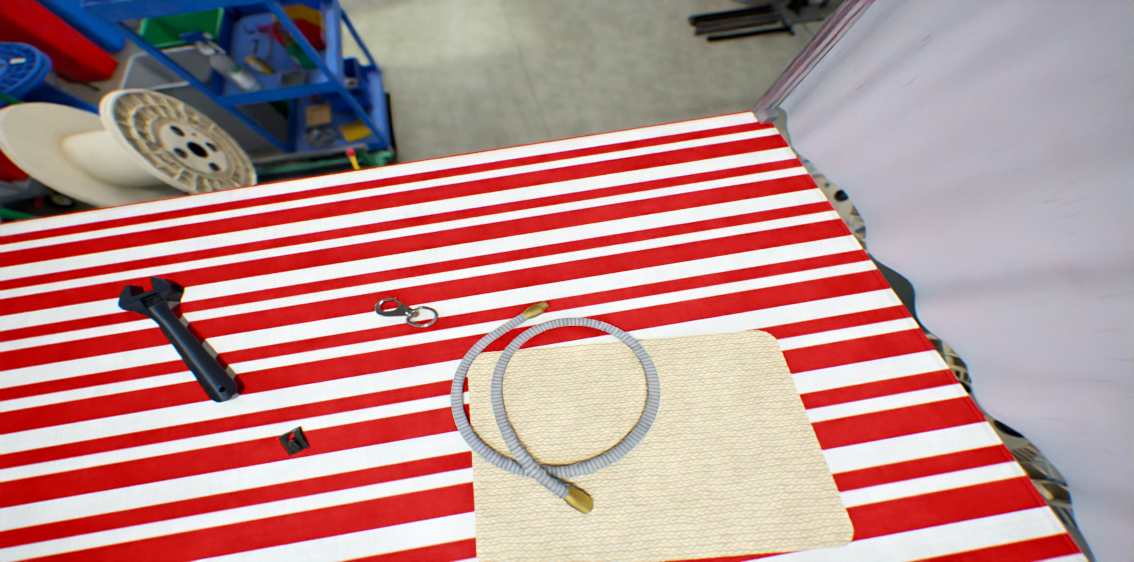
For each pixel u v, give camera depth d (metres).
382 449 0.327
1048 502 0.533
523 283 0.387
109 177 0.920
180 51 1.268
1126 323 0.229
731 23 1.824
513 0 1.995
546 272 0.391
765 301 0.368
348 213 0.433
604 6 1.941
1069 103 0.236
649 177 0.436
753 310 0.365
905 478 0.301
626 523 0.294
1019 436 0.548
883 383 0.332
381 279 0.396
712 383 0.335
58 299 0.402
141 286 0.402
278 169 1.376
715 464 0.308
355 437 0.332
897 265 0.367
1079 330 0.251
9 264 0.424
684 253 0.393
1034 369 0.288
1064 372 0.271
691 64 1.732
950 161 0.308
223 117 1.372
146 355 0.372
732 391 0.331
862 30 0.349
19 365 0.373
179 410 0.348
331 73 1.051
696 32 1.793
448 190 0.441
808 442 0.312
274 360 0.364
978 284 0.310
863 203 0.397
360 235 0.420
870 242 0.384
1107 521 0.270
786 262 0.384
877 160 0.366
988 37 0.260
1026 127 0.259
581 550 0.288
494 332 0.351
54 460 0.334
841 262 0.382
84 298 0.401
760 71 1.694
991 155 0.281
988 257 0.297
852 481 0.302
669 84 1.684
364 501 0.311
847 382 0.334
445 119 1.653
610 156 0.452
